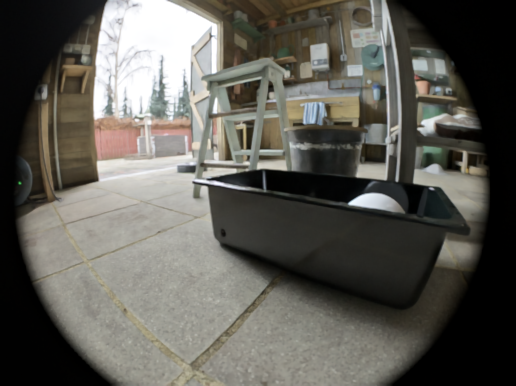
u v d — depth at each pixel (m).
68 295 0.242
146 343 0.193
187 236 0.505
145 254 0.409
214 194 0.425
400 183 0.373
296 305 0.269
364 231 0.235
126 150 6.594
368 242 0.234
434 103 2.010
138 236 0.497
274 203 0.324
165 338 0.206
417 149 1.825
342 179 0.462
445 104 1.914
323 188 0.498
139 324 0.223
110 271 0.333
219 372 0.167
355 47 2.418
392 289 0.217
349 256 0.254
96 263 0.353
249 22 2.756
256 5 2.609
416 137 0.409
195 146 3.374
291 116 2.661
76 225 0.544
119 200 0.860
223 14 2.373
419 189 0.346
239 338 0.215
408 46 0.358
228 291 0.304
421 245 0.188
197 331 0.223
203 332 0.222
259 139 0.760
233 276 0.344
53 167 1.120
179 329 0.223
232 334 0.222
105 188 1.161
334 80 2.707
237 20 2.479
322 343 0.199
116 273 0.330
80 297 0.247
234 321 0.244
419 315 0.202
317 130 0.617
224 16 2.417
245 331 0.226
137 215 0.660
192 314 0.252
